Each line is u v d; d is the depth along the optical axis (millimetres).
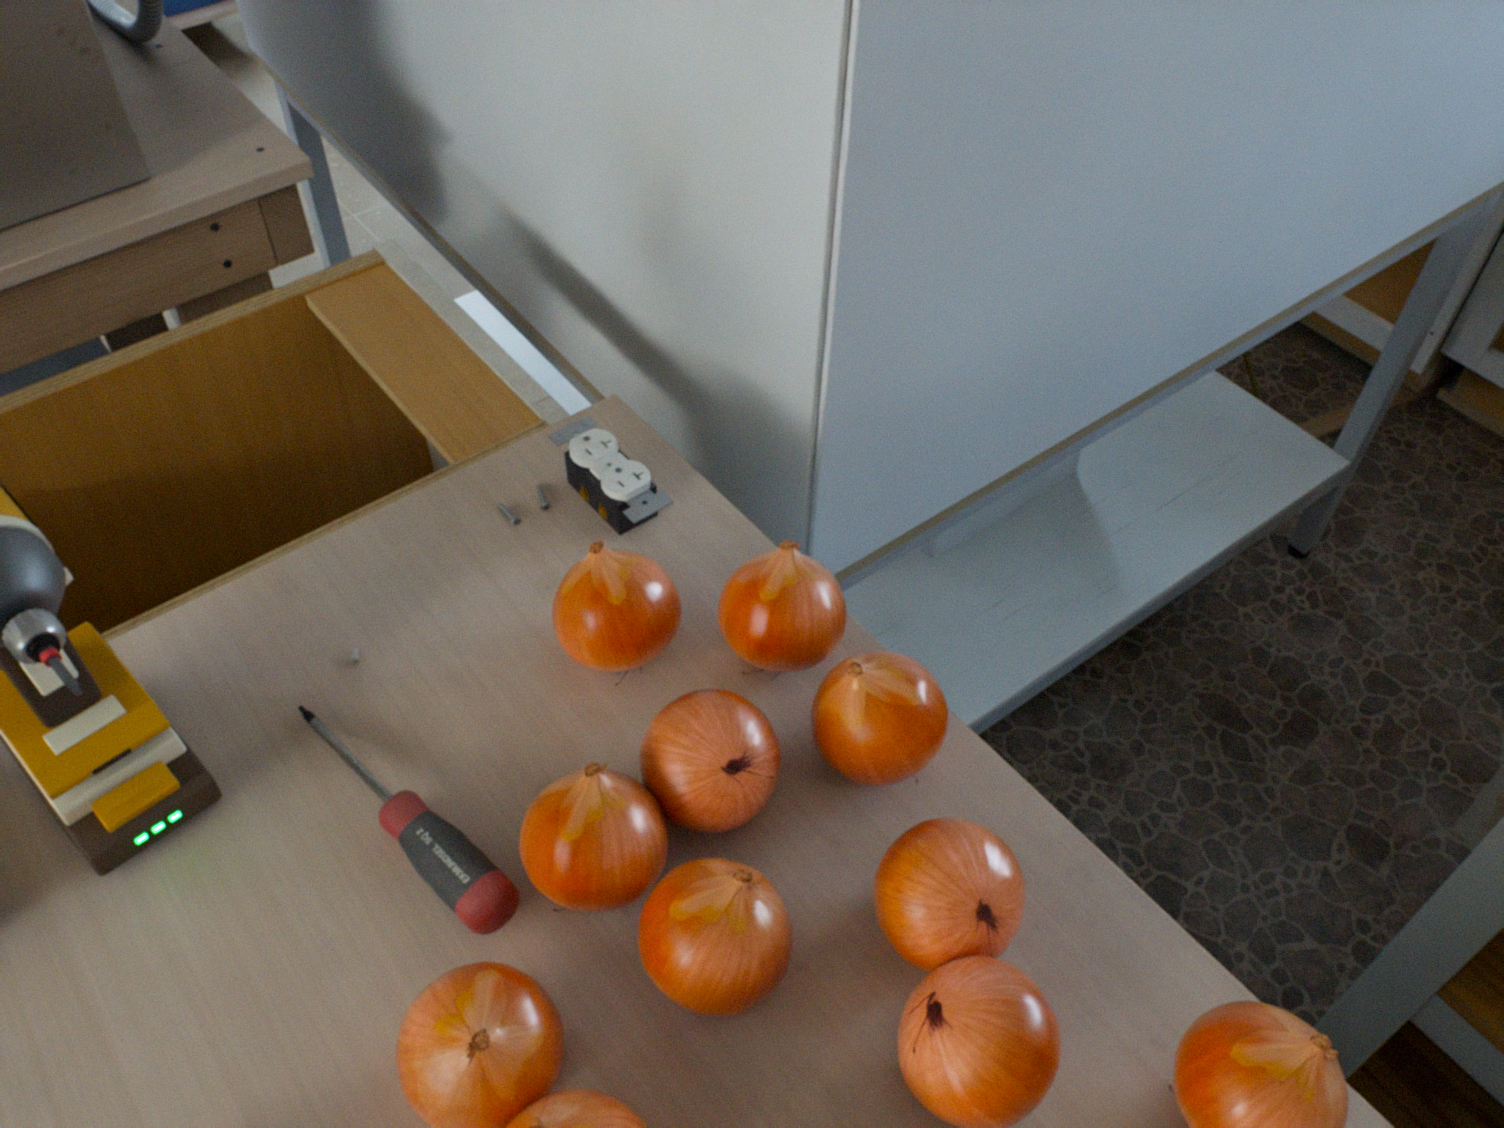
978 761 785
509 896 691
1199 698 1937
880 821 757
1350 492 2223
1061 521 1854
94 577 1143
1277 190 1196
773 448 1039
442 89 1248
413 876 729
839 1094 656
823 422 971
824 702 742
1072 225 1015
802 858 741
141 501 1125
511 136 1170
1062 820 760
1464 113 1352
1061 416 1210
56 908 713
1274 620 2036
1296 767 1861
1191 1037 626
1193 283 1208
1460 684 1962
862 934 712
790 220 872
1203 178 1096
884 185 843
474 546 891
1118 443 1961
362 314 1085
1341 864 1762
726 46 840
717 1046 670
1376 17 1108
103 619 1178
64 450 1049
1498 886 952
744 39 821
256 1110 645
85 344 1595
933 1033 611
